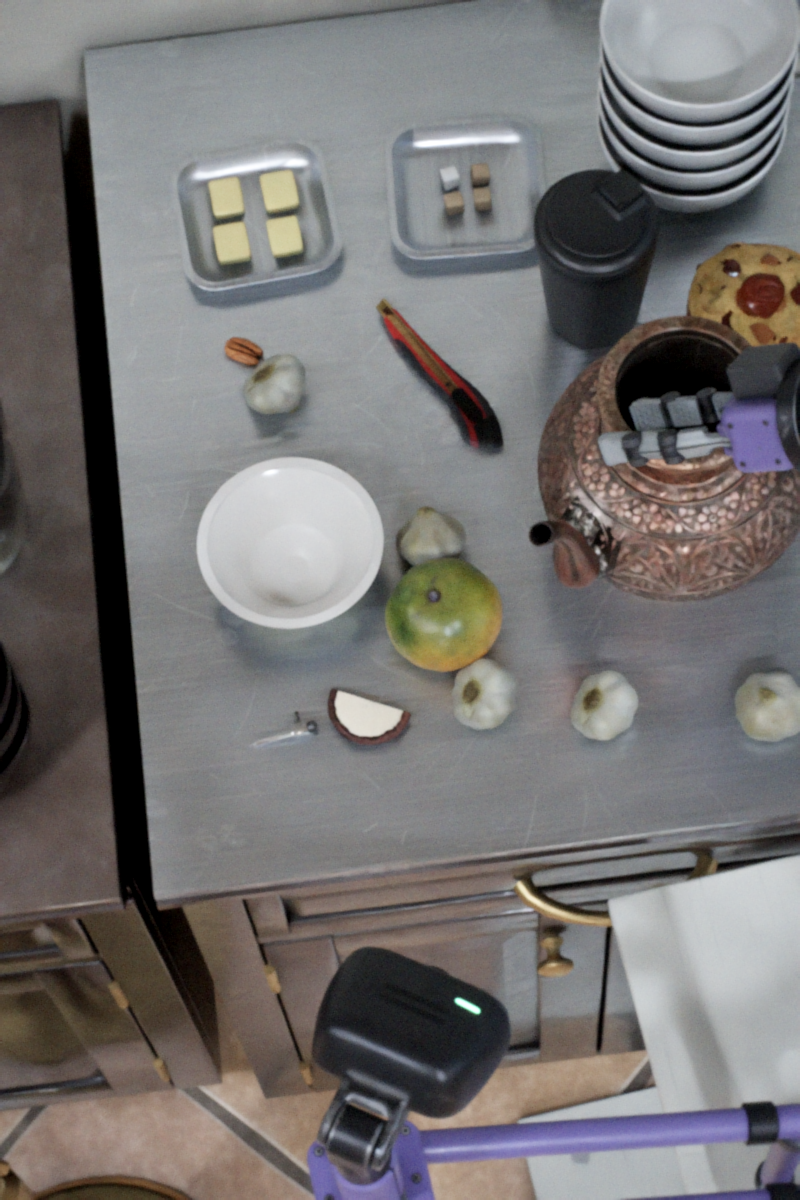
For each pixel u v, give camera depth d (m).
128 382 1.949
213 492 1.911
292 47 2.059
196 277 1.963
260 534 1.879
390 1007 1.245
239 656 1.859
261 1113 2.597
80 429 2.004
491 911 2.035
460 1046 1.235
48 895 1.859
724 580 1.763
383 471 1.911
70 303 2.047
